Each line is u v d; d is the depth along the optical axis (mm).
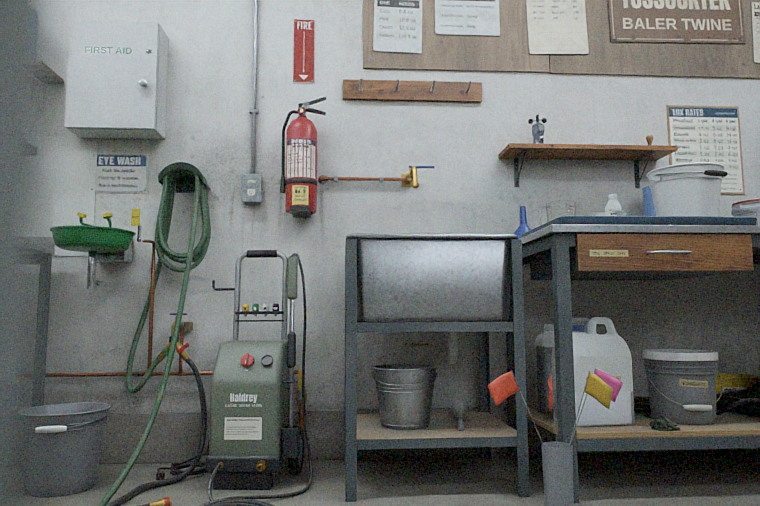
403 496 1935
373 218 2589
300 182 2433
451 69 2677
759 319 2656
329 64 2651
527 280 2605
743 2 2812
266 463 2015
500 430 2045
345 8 2685
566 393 1889
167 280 2501
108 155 2538
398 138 2636
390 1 2689
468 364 2547
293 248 2551
